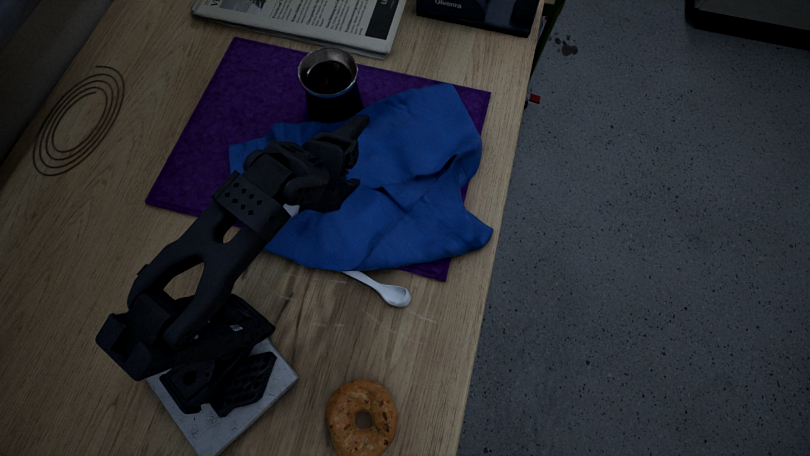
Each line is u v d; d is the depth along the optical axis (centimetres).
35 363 55.8
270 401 52.3
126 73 72.8
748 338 139.1
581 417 130.9
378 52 72.5
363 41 73.0
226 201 33.4
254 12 75.5
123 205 63.9
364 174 63.9
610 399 132.7
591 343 138.8
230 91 70.7
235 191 33.6
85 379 55.0
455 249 58.4
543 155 164.2
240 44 74.4
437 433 52.5
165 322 31.6
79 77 72.5
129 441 52.4
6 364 55.7
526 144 166.0
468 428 130.0
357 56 73.8
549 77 177.6
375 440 49.7
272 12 75.5
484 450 127.8
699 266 147.9
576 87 175.6
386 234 59.1
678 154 164.0
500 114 69.3
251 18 75.0
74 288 59.3
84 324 57.5
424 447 51.9
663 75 177.6
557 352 137.9
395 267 58.8
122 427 52.9
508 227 153.6
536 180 160.3
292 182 34.0
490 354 137.8
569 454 127.3
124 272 60.1
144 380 54.9
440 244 59.0
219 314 43.4
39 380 55.0
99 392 54.4
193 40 75.3
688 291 144.8
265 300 58.6
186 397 45.9
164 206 63.3
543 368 136.1
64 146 67.6
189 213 62.8
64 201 64.2
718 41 183.9
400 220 59.8
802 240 151.1
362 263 56.9
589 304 143.4
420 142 65.1
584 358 137.2
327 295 58.8
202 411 51.9
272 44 74.9
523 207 156.4
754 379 134.6
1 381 55.0
